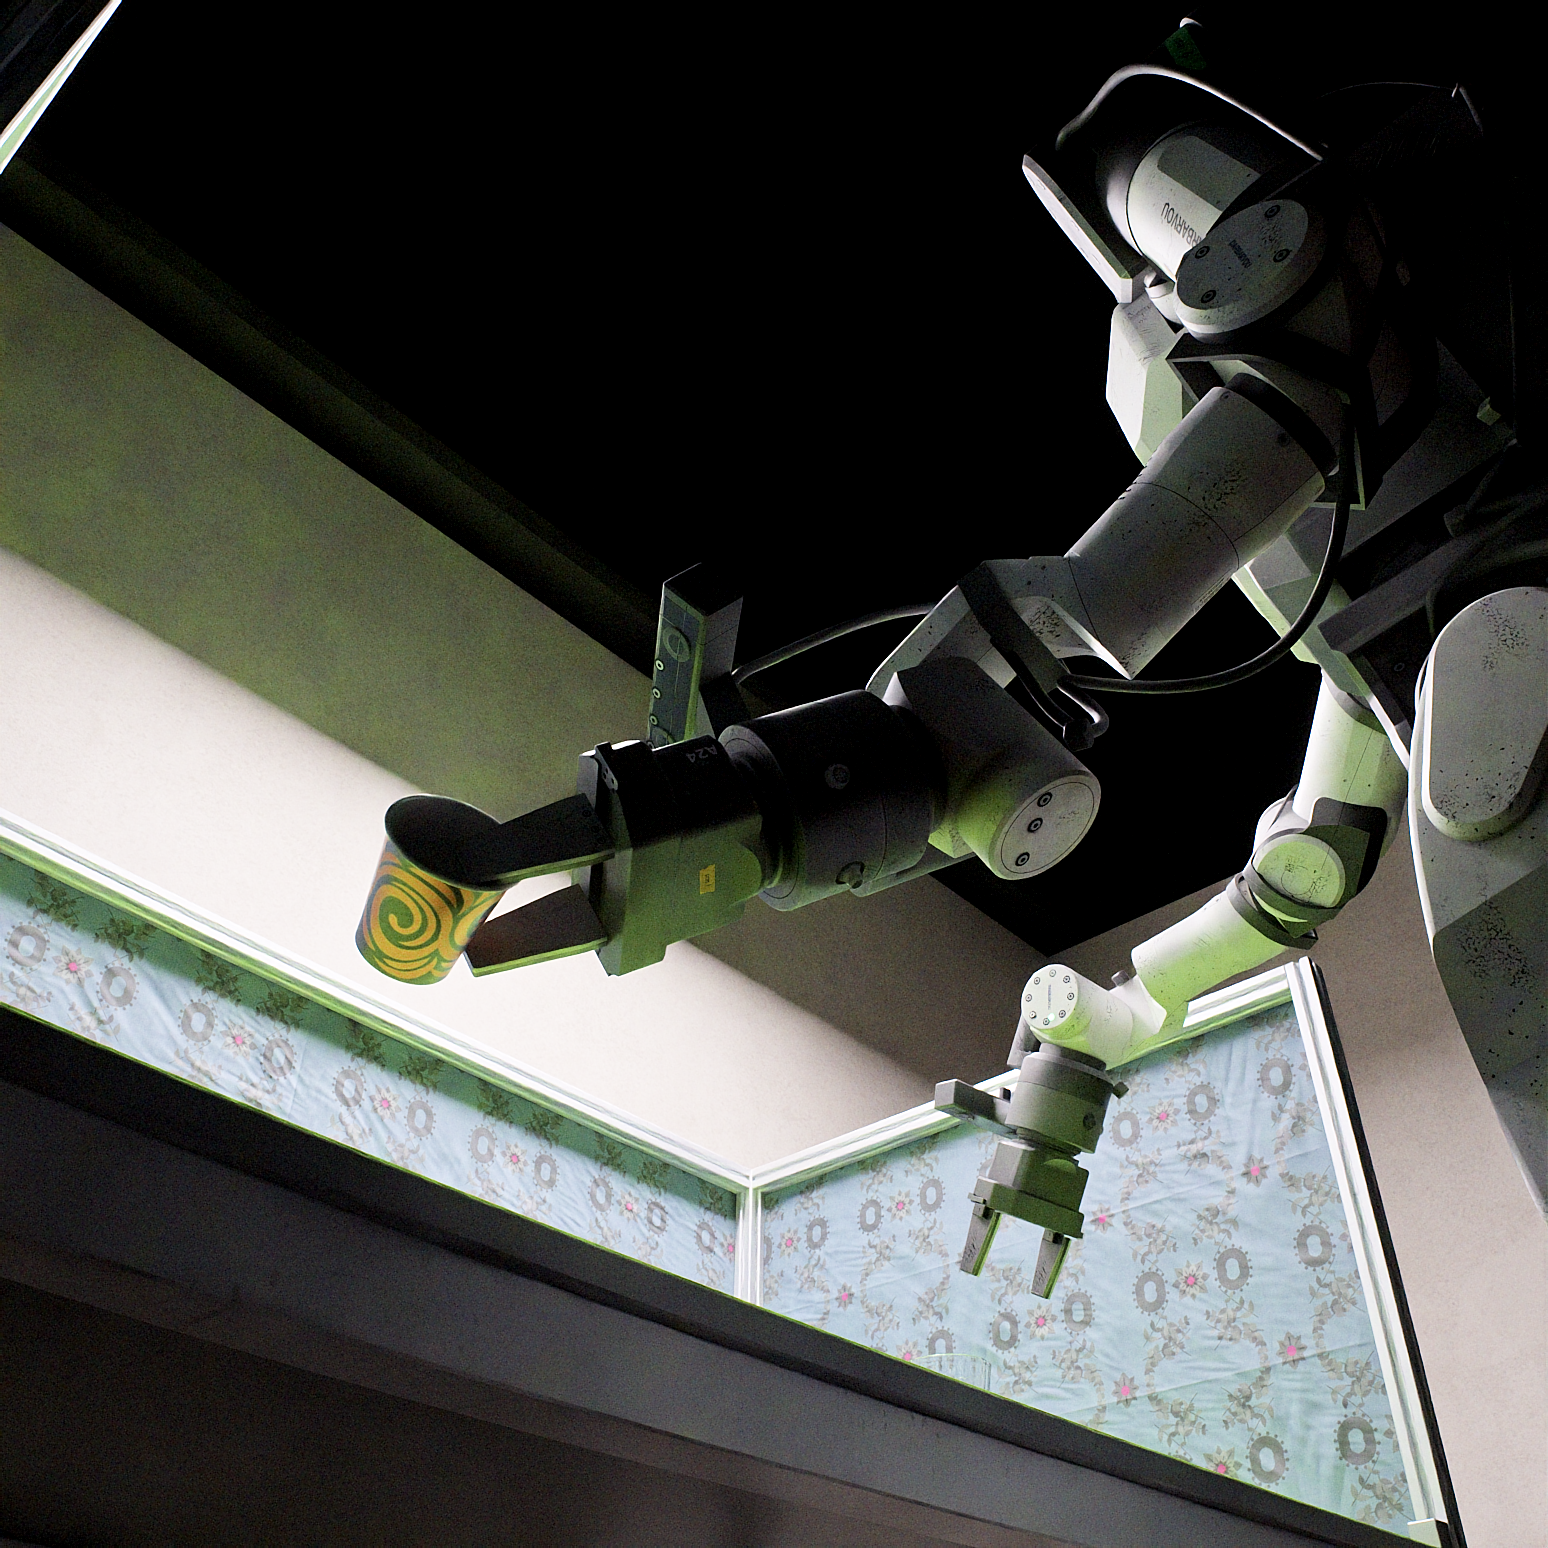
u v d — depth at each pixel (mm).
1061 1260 1298
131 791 1809
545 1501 908
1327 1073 1504
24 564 1832
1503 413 746
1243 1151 1551
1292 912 1178
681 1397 613
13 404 1927
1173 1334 1500
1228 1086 1605
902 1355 1727
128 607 1932
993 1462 761
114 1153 468
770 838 616
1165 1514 870
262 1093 1514
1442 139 886
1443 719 689
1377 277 689
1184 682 677
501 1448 801
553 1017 2206
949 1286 1731
